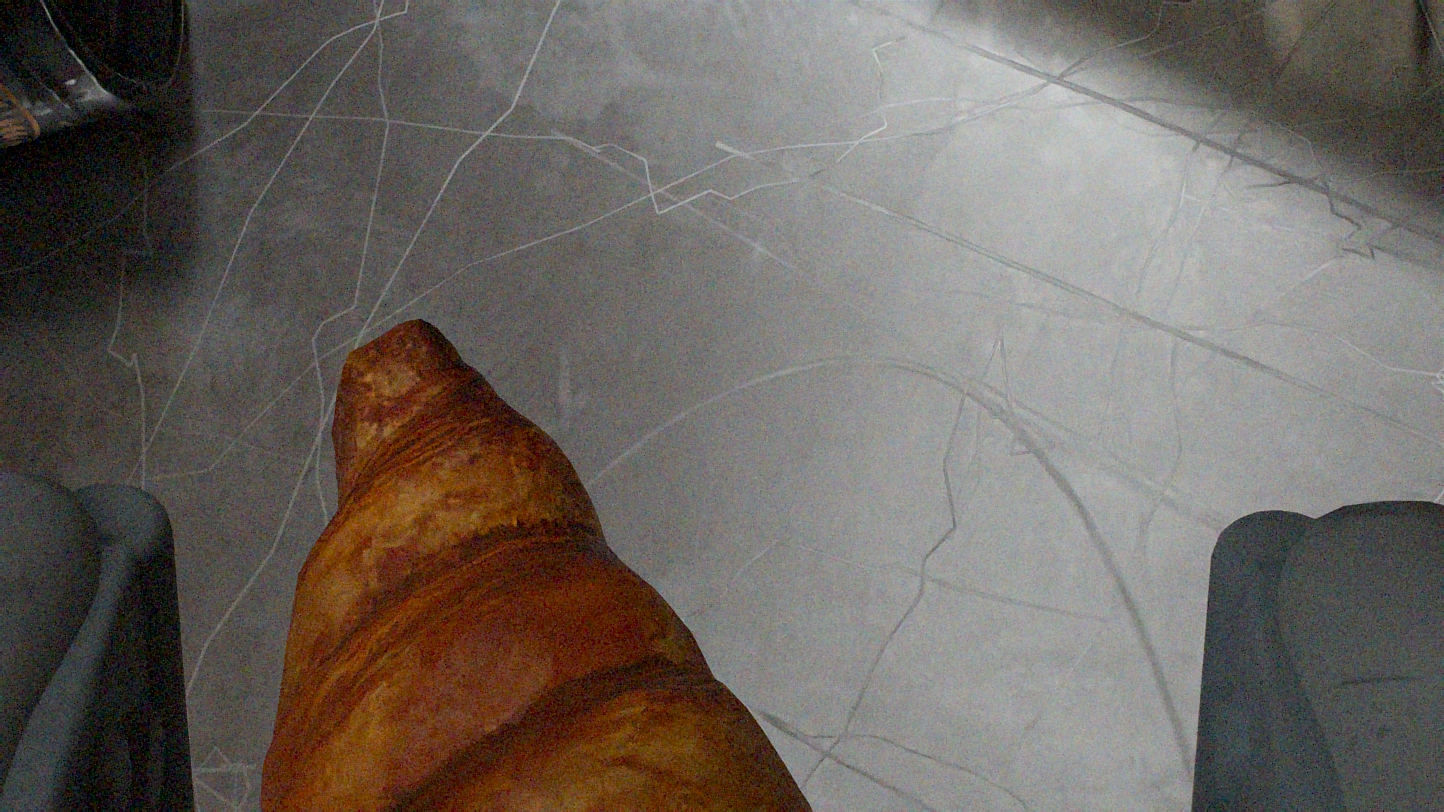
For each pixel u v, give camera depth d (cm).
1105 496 33.2
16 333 37.1
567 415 35.0
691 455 34.5
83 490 10.8
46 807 9.6
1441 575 10.2
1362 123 34.0
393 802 30.0
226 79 37.6
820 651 33.3
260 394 36.0
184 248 36.9
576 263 35.6
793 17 36.1
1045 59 35.1
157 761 10.6
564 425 35.0
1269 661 10.2
